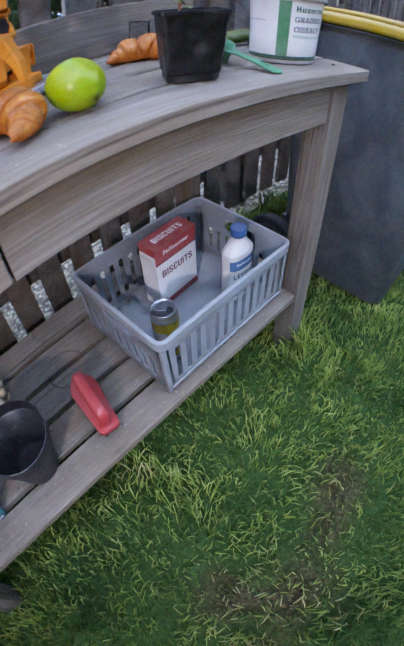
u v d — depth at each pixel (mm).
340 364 1161
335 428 1033
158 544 817
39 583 671
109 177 356
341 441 1011
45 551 763
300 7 416
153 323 742
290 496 914
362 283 1233
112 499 851
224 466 951
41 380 792
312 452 988
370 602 736
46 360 824
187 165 436
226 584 772
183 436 992
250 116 463
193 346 771
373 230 1064
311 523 874
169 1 594
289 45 476
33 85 396
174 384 791
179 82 396
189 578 763
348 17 620
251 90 394
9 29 226
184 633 670
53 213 326
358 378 1134
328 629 698
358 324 1234
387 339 1232
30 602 646
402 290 1330
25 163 263
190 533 841
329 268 1285
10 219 288
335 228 1151
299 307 1053
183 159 424
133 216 1124
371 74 724
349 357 1168
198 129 410
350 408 1073
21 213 295
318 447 998
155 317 728
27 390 773
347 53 715
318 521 878
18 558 736
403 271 1421
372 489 931
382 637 693
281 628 712
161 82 405
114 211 391
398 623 704
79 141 285
